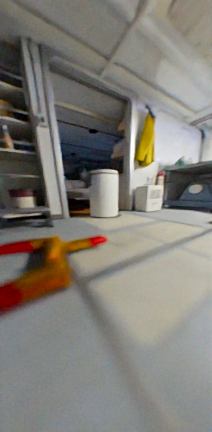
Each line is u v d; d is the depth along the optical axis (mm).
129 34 912
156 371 197
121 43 966
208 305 309
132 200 1938
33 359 215
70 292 360
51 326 268
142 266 476
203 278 403
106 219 1356
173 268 459
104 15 834
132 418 157
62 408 165
